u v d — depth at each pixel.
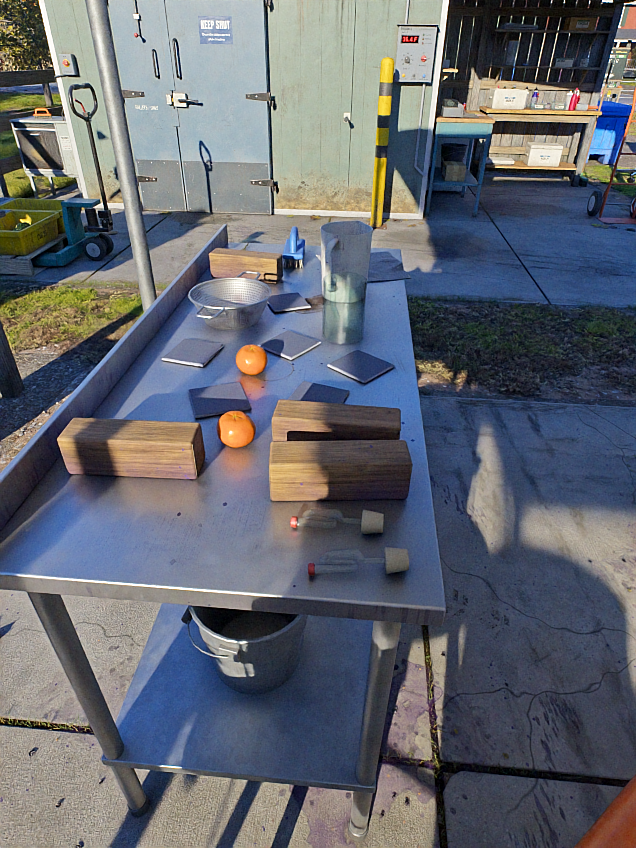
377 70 4.794
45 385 2.678
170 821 1.169
